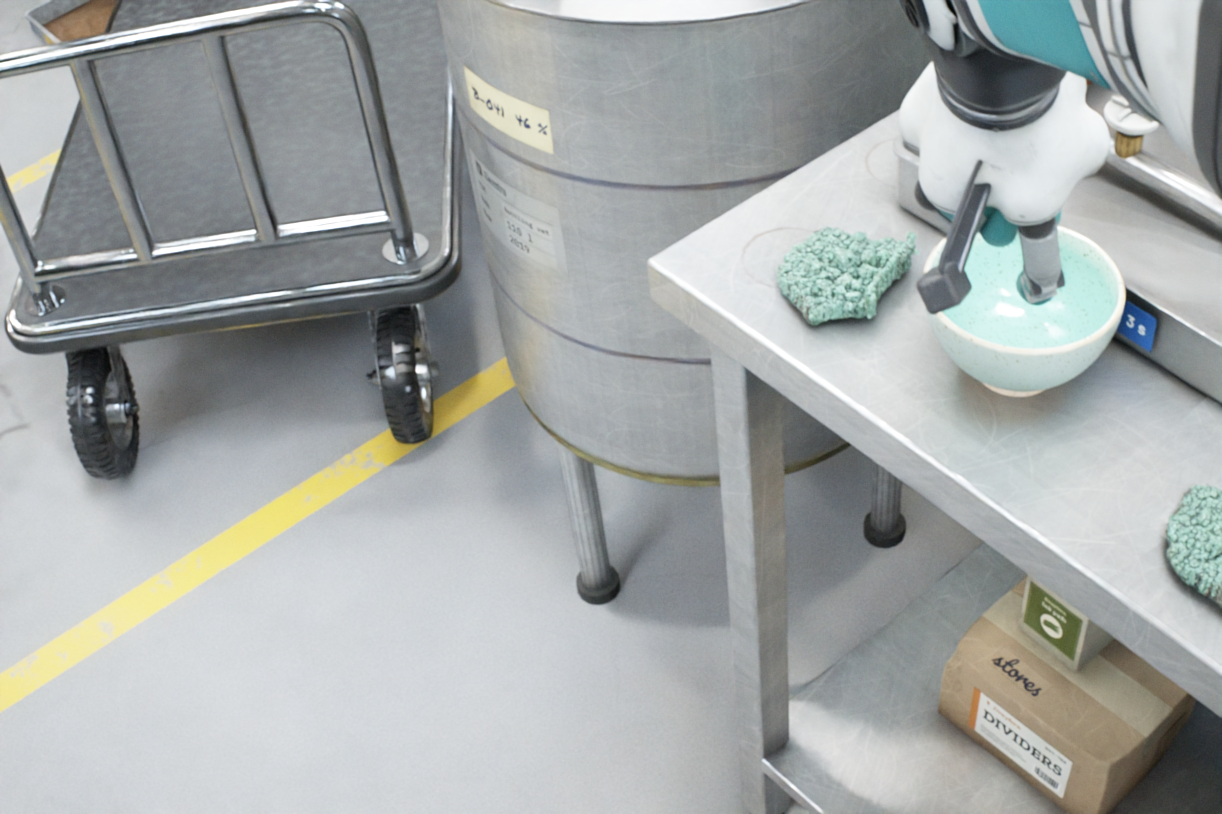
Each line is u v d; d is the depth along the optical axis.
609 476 2.122
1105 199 1.103
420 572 2.029
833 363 1.014
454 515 2.096
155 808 1.790
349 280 2.020
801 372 1.016
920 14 0.598
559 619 1.954
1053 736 1.430
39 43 3.201
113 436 2.184
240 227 2.129
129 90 2.439
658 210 1.414
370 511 2.115
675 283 1.090
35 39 3.218
